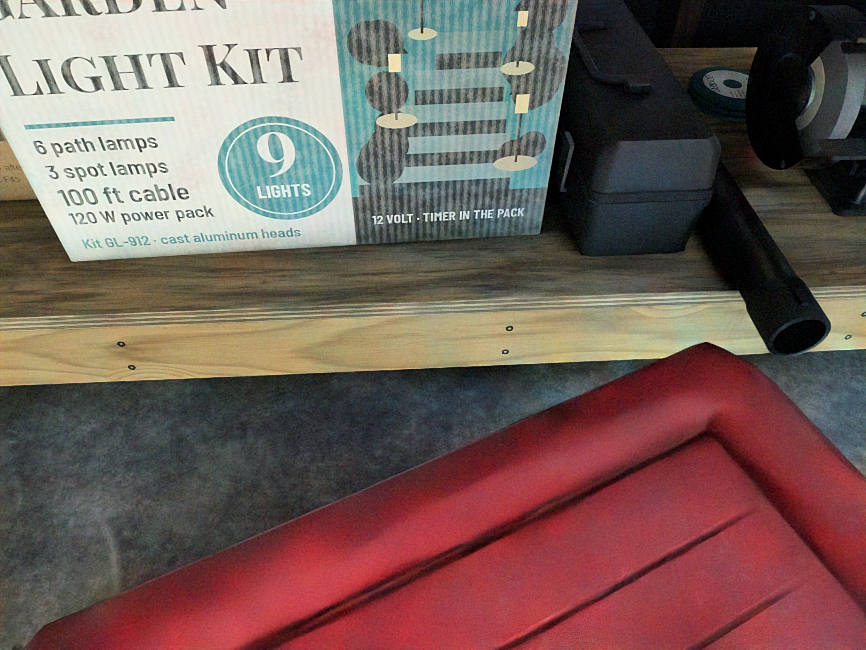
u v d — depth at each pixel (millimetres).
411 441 881
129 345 667
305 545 313
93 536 786
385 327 671
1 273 668
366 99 577
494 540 333
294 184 636
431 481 338
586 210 649
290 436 884
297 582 303
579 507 341
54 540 781
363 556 312
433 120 599
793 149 677
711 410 375
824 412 917
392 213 673
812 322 607
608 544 332
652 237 675
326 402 922
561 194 742
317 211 662
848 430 897
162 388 936
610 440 357
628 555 329
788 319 573
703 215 705
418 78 566
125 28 512
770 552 332
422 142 615
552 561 325
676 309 678
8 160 710
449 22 533
